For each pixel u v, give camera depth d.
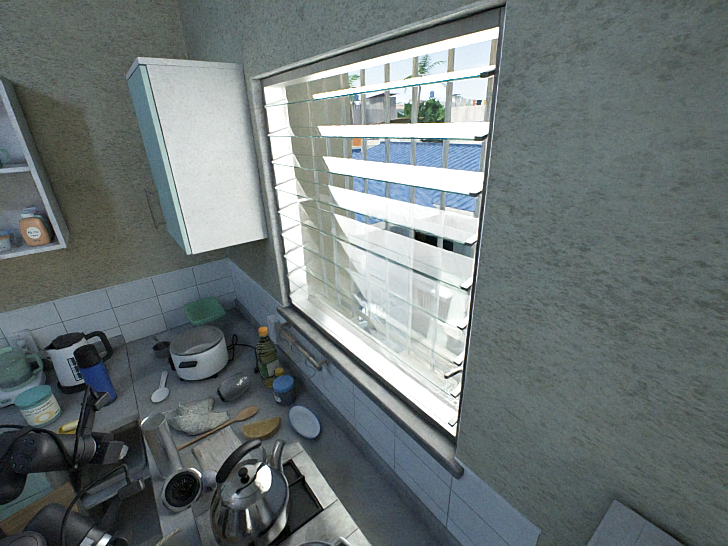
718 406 0.362
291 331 1.416
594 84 0.375
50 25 1.266
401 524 0.928
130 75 1.126
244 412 1.302
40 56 1.275
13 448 0.686
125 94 1.465
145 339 1.791
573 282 0.451
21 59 1.247
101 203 1.528
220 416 1.278
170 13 1.474
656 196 0.358
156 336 1.815
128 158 1.539
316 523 0.865
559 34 0.388
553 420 0.532
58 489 1.187
